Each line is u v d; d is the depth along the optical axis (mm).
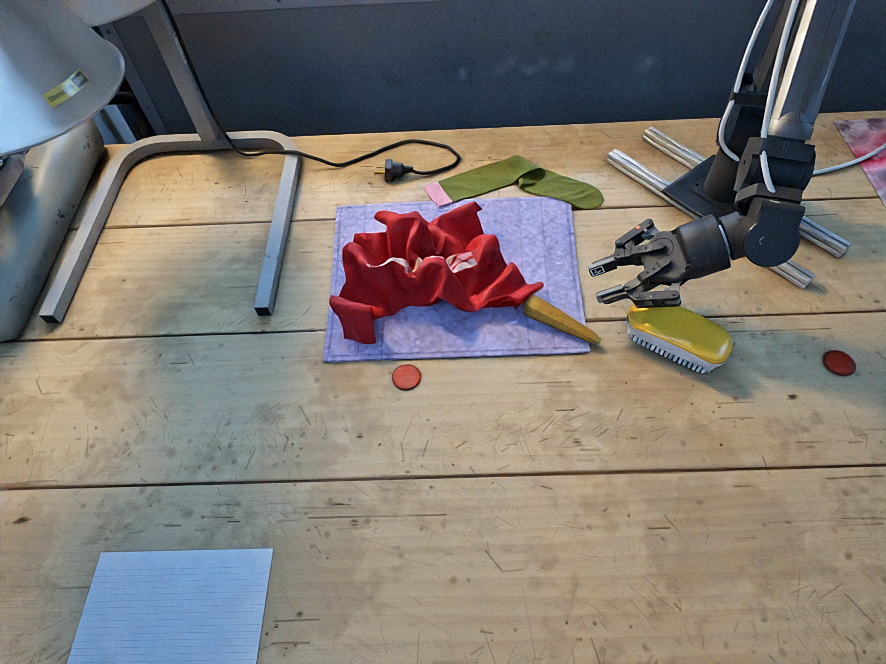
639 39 1156
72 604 672
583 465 739
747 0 1097
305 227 998
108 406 817
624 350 832
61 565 697
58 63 561
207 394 821
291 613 657
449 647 631
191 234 1000
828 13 637
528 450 754
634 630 632
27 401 827
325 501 727
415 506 719
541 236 956
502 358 834
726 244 744
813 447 739
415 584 668
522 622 642
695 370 809
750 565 664
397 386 812
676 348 784
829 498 703
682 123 1110
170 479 753
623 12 1112
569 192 1012
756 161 694
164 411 809
